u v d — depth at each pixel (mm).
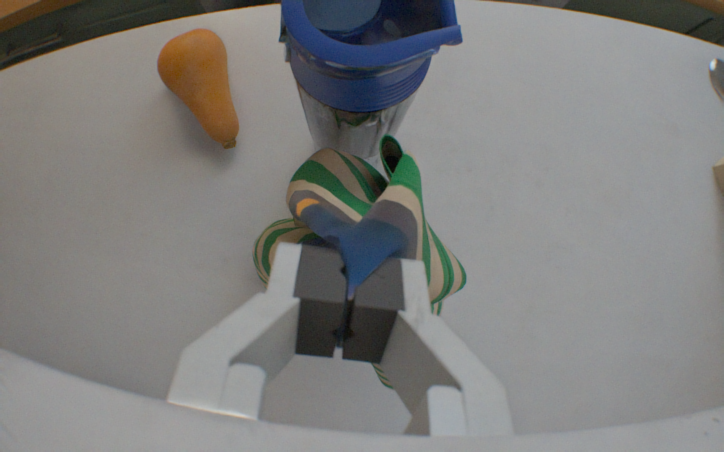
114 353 390
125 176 397
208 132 379
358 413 401
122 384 389
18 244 387
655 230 425
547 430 410
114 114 399
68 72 397
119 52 401
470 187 415
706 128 436
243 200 403
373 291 84
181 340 395
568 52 427
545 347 413
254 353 71
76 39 583
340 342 91
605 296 419
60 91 396
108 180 396
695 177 432
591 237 420
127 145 399
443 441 52
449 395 65
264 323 72
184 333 395
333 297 81
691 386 422
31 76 394
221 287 399
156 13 577
